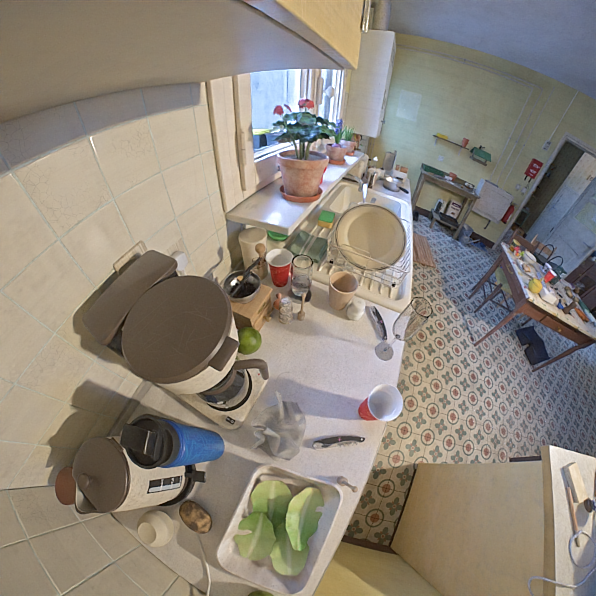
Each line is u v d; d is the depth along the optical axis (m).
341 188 1.233
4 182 0.093
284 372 0.513
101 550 0.145
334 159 0.866
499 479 0.388
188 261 0.485
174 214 0.387
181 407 0.437
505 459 0.835
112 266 0.291
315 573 0.212
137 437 0.181
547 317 0.874
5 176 0.092
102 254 0.264
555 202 2.244
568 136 0.920
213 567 0.208
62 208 0.172
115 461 0.186
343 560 0.445
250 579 0.181
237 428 0.420
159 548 0.215
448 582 0.268
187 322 0.227
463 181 2.159
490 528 0.298
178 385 0.203
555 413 0.945
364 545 0.611
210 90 0.279
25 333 0.160
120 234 0.285
